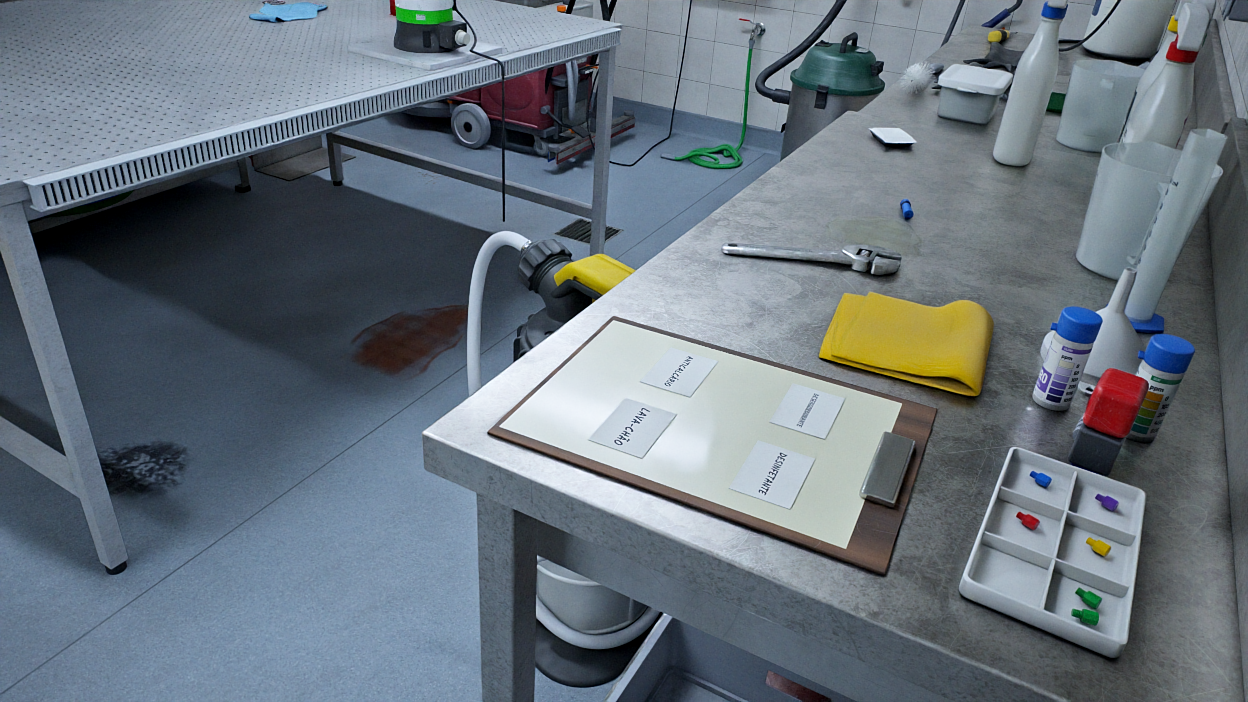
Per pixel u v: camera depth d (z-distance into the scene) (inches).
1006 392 32.37
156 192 123.63
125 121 63.82
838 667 28.46
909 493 26.85
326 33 91.61
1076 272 41.97
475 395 30.15
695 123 173.69
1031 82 52.64
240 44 85.41
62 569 69.15
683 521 25.33
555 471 26.92
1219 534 26.25
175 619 65.65
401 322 105.21
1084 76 82.39
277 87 73.58
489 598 32.28
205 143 61.98
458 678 62.69
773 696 48.94
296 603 67.64
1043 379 31.38
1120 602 23.42
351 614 67.04
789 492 26.47
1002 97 72.62
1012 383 32.93
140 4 98.33
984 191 51.01
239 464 81.24
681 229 134.50
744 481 26.79
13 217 54.21
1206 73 75.16
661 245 128.97
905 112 67.74
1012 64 84.52
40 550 70.72
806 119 135.30
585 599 62.24
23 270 55.71
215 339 99.52
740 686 49.90
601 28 102.16
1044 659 21.81
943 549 24.98
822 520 25.53
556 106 154.69
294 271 114.94
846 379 32.47
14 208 54.10
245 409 88.55
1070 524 25.99
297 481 79.70
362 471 81.43
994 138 63.16
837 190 49.68
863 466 27.84
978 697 21.96
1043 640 22.33
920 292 39.10
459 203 138.08
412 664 63.47
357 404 90.43
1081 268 42.41
